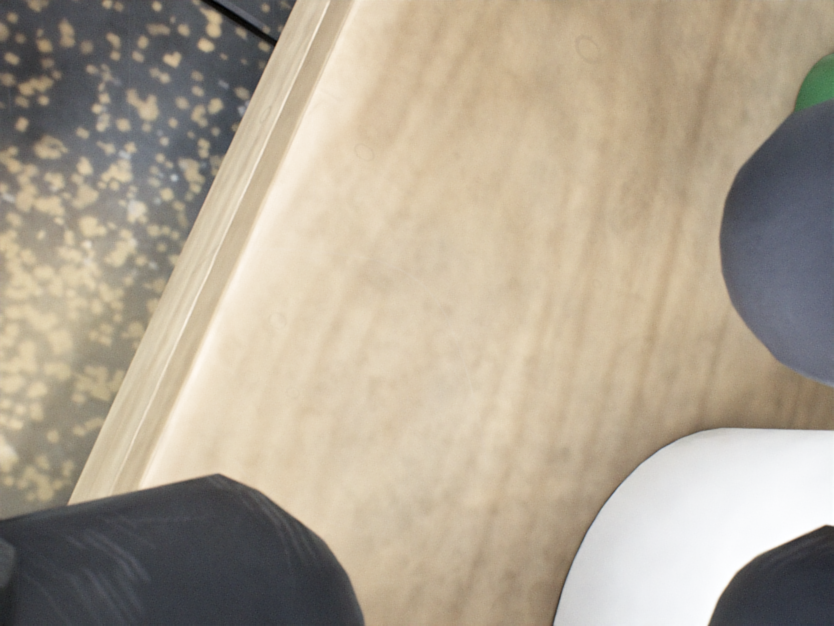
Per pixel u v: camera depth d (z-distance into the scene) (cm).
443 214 20.6
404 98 20.1
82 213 31.8
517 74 21.8
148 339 21.3
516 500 21.6
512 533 21.5
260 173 19.5
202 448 17.6
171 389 18.0
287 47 22.6
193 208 33.9
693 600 18.5
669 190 24.4
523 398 21.7
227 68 34.6
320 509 18.9
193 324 18.7
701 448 22.8
